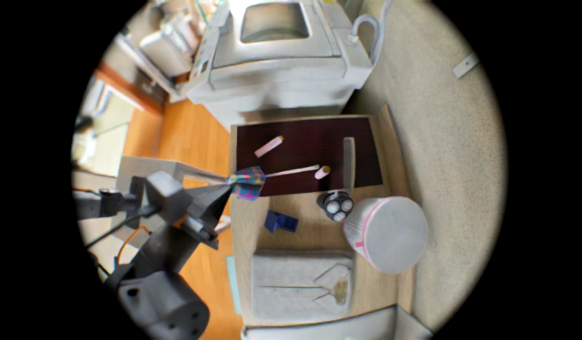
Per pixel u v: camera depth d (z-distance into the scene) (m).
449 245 0.202
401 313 0.289
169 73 1.300
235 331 0.927
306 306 0.300
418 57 0.232
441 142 0.225
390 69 0.334
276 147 0.415
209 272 1.047
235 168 0.407
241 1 0.392
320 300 0.300
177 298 0.082
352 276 0.331
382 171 0.401
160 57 1.076
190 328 0.079
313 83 0.360
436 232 0.240
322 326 0.312
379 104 0.422
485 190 0.140
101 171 1.241
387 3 0.186
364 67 0.305
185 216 0.146
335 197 0.231
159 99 1.297
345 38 0.316
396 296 0.323
